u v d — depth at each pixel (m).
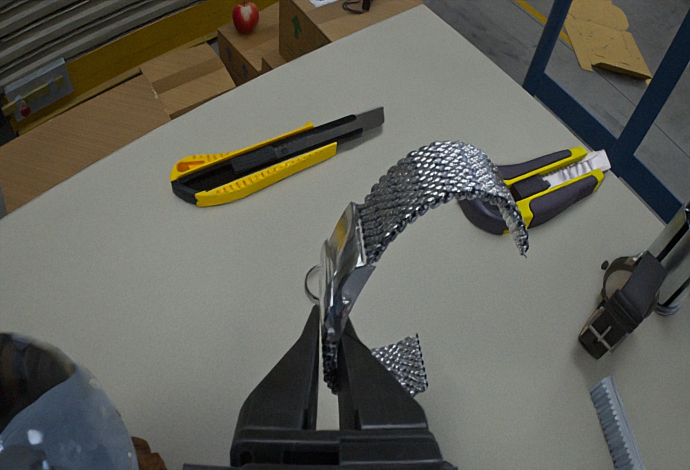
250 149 0.354
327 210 0.344
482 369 0.292
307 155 0.354
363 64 0.436
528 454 0.265
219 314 0.294
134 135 0.915
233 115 0.385
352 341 0.181
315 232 0.333
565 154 0.380
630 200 0.385
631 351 0.307
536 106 0.434
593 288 0.332
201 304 0.296
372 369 0.163
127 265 0.304
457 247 0.339
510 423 0.275
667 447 0.271
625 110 1.704
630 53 1.942
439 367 0.290
